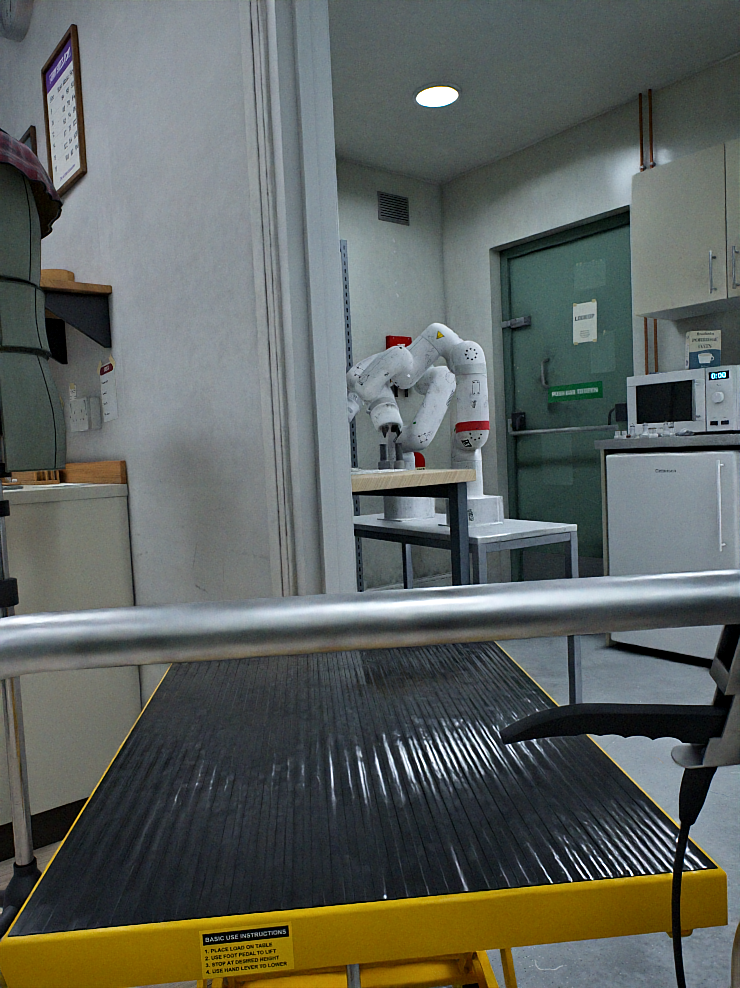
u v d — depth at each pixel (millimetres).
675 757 322
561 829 544
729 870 1570
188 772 672
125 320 1832
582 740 699
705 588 272
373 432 4373
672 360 3573
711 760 317
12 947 448
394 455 2256
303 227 1267
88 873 515
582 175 3877
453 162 4330
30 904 482
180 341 1604
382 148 4079
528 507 4473
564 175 3961
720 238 3046
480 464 2001
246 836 554
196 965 458
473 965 1159
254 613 260
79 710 1840
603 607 268
